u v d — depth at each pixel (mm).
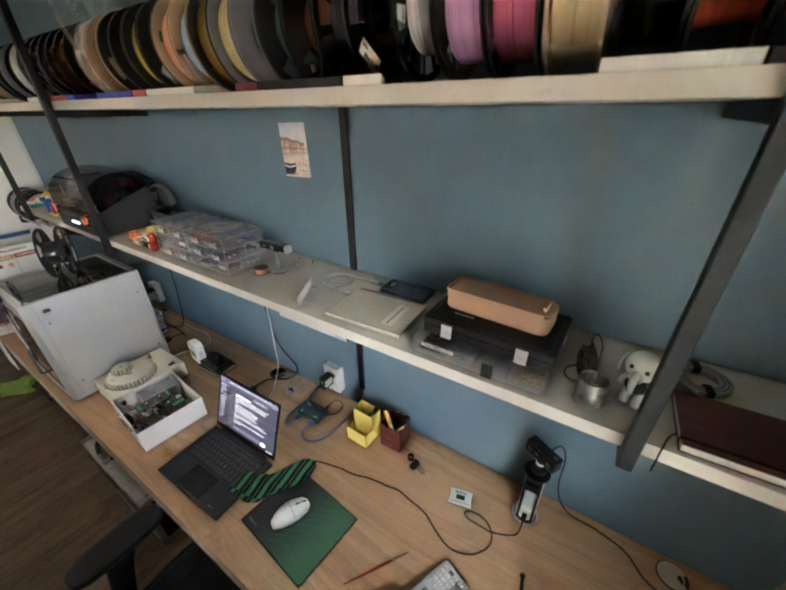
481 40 457
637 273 691
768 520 751
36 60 1244
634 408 584
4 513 1807
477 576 889
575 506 1028
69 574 940
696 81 342
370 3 561
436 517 1018
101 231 1343
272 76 736
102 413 1379
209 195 1379
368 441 1227
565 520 1008
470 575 891
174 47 751
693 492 816
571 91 397
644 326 724
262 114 1050
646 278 686
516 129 700
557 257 760
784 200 541
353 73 652
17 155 2260
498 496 1072
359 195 980
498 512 1029
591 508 999
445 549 944
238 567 910
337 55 652
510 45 470
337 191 1018
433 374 1119
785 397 605
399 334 767
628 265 693
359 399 1407
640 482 879
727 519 799
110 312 1440
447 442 1222
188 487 1092
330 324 826
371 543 958
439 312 734
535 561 917
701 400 578
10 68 1281
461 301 724
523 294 708
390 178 904
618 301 731
